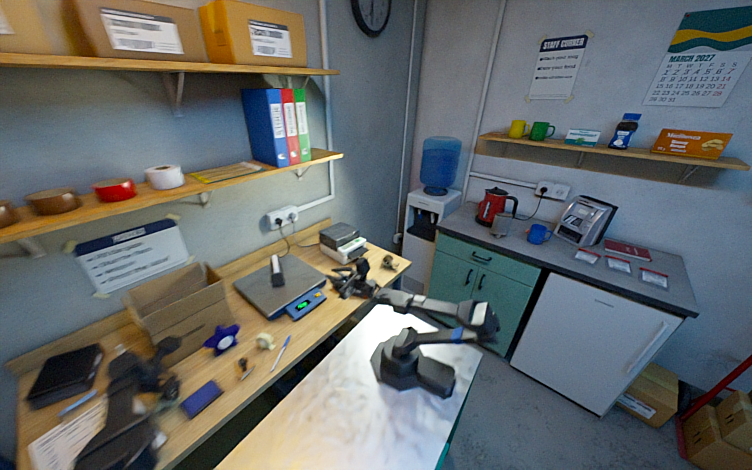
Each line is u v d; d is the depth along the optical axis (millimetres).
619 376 1384
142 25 677
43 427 729
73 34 691
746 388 1459
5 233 622
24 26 552
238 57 866
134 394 541
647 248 1502
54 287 868
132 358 609
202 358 917
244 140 1174
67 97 759
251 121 1113
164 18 705
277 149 1074
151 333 802
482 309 721
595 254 1431
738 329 1397
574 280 1361
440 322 2179
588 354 1446
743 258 1298
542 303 1508
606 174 1515
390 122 1913
